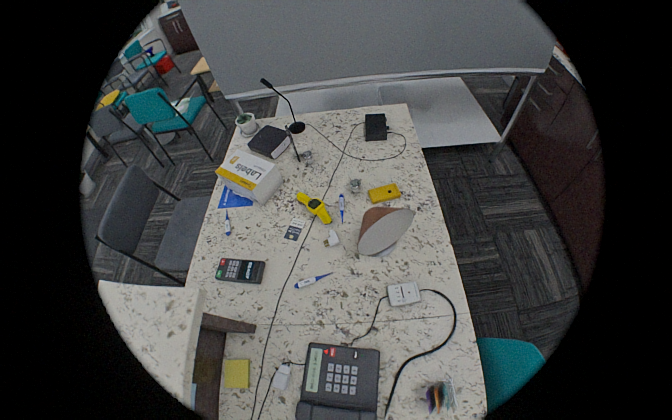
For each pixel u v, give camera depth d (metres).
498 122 2.123
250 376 0.591
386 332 0.631
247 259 0.776
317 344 0.603
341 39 1.041
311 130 1.163
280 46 1.050
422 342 0.606
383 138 1.055
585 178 1.132
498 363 0.593
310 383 0.548
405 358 0.588
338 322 0.660
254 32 0.986
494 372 0.607
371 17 0.964
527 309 1.211
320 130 1.156
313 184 0.963
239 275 0.742
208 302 0.722
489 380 0.625
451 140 1.727
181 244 1.179
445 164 1.889
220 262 0.774
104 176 2.310
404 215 0.649
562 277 1.273
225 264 0.769
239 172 0.892
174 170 2.193
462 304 0.649
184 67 3.740
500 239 1.479
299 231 0.842
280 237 0.837
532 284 1.286
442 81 2.200
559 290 1.232
